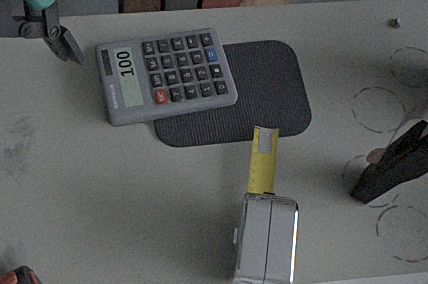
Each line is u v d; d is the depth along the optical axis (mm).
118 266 432
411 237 432
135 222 445
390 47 501
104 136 477
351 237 434
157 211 448
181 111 469
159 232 441
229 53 501
